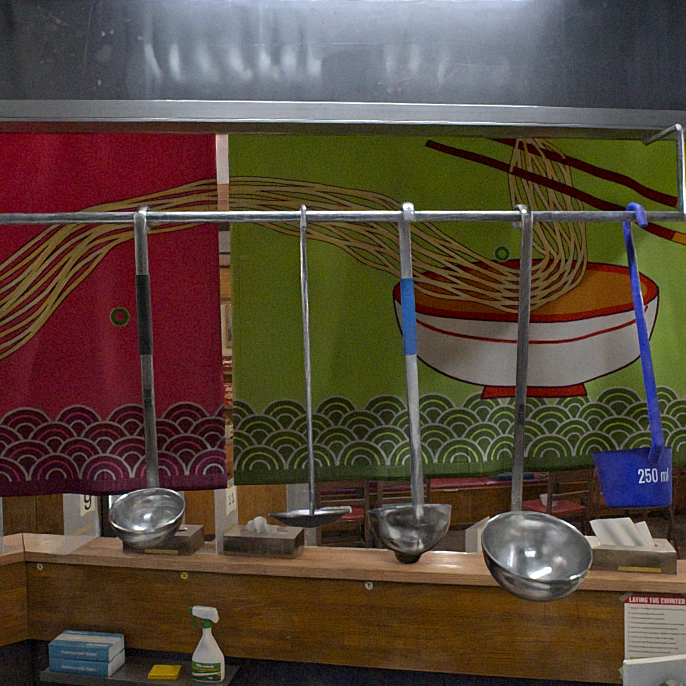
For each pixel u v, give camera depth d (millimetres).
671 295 956
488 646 1983
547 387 920
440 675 2042
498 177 913
